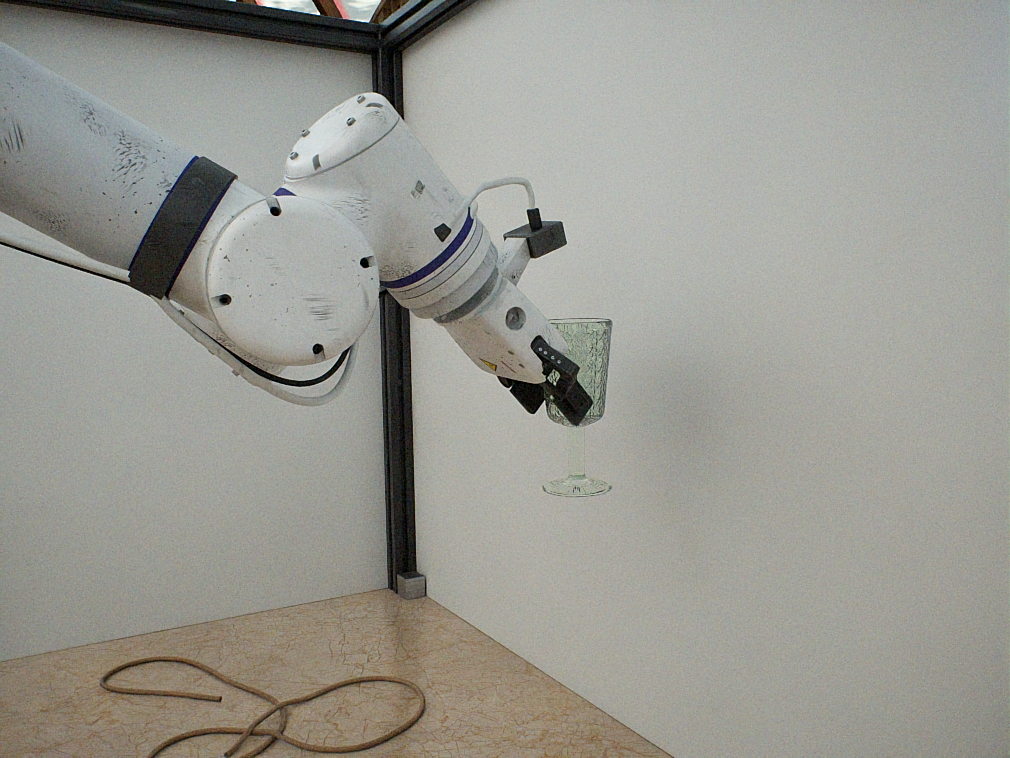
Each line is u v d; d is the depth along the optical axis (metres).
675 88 0.901
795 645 0.802
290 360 0.514
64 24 1.274
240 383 1.422
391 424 1.514
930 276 0.667
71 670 1.238
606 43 0.997
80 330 1.304
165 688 1.170
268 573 1.461
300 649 1.292
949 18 0.644
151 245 0.508
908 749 0.707
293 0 4.531
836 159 0.735
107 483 1.333
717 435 0.874
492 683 1.160
